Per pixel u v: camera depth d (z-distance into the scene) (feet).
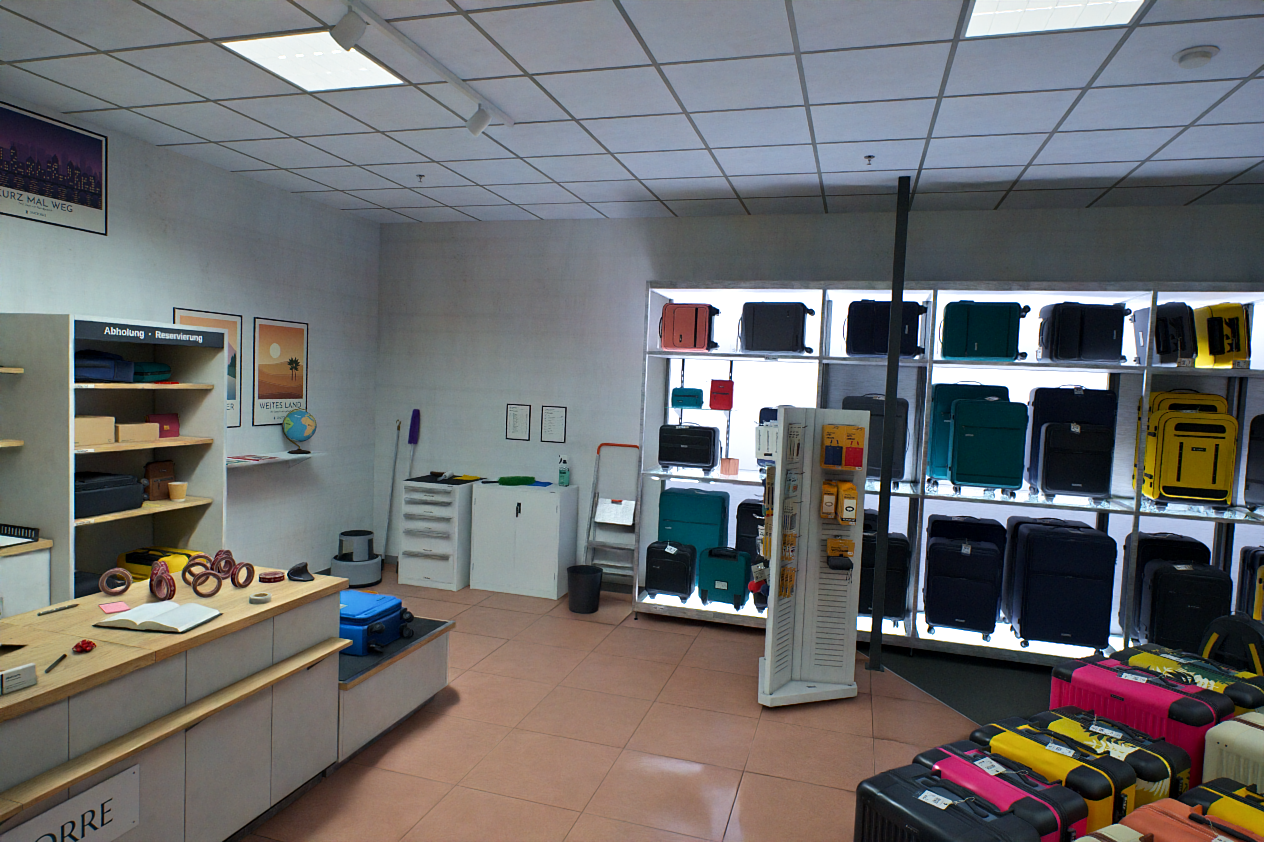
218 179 17.453
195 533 15.947
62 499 12.666
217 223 17.496
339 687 11.062
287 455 19.136
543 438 22.029
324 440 21.444
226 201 17.706
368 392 23.244
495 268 22.252
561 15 9.429
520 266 22.020
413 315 23.107
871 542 17.497
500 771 11.585
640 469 18.771
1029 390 18.262
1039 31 9.307
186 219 16.695
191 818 8.628
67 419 12.556
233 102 13.074
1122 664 10.167
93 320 12.841
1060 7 9.245
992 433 16.610
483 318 22.433
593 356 21.493
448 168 16.711
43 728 6.965
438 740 12.477
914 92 11.390
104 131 14.803
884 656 17.283
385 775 11.333
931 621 17.148
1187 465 15.600
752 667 16.279
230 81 12.104
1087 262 17.851
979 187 16.474
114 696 7.627
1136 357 16.854
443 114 13.237
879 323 17.126
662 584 18.938
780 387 19.961
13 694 6.755
